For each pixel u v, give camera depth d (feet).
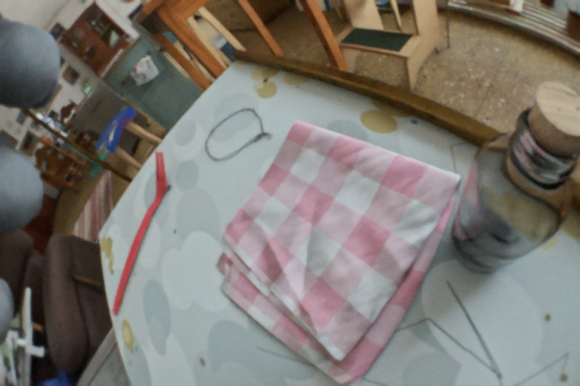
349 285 0.415
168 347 0.547
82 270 2.582
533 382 0.179
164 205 0.831
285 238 0.524
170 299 0.620
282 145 0.648
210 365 0.472
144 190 0.966
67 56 10.028
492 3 2.136
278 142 0.688
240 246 0.570
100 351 1.118
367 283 0.396
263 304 0.484
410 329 0.344
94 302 2.223
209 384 0.448
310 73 0.723
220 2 6.353
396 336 0.350
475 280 0.326
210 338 0.507
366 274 0.407
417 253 0.373
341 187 0.514
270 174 0.636
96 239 5.803
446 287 0.347
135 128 3.984
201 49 1.564
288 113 0.725
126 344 0.628
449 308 0.328
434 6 2.652
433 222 0.378
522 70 2.429
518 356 0.223
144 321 0.632
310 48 5.012
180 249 0.688
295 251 0.500
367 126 0.571
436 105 0.461
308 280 0.458
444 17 3.629
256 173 0.673
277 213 0.563
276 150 0.677
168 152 0.998
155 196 0.893
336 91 0.675
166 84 5.181
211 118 0.938
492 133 0.374
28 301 1.953
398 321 0.352
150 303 0.653
